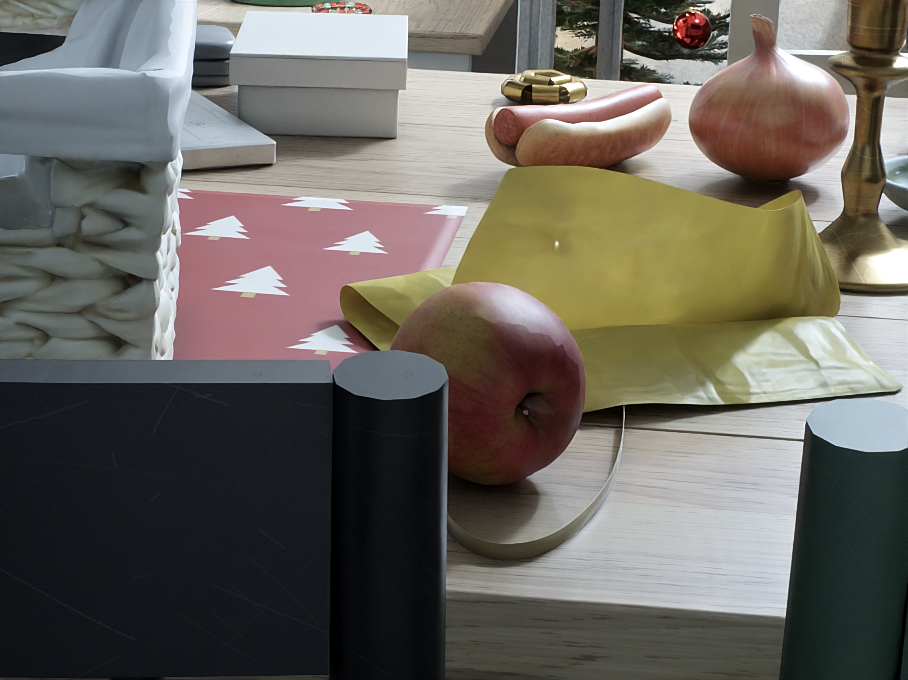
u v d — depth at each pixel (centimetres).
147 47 82.3
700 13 381.6
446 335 76.2
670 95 142.3
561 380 76.8
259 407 50.9
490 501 77.9
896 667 50.4
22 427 50.5
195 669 52.7
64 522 51.3
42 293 75.6
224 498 51.5
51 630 52.1
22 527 51.3
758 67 119.0
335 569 52.3
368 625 52.2
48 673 52.4
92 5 93.6
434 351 76.2
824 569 49.1
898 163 118.0
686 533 75.8
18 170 94.5
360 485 50.8
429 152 125.7
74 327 76.2
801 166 118.8
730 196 118.7
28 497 51.1
